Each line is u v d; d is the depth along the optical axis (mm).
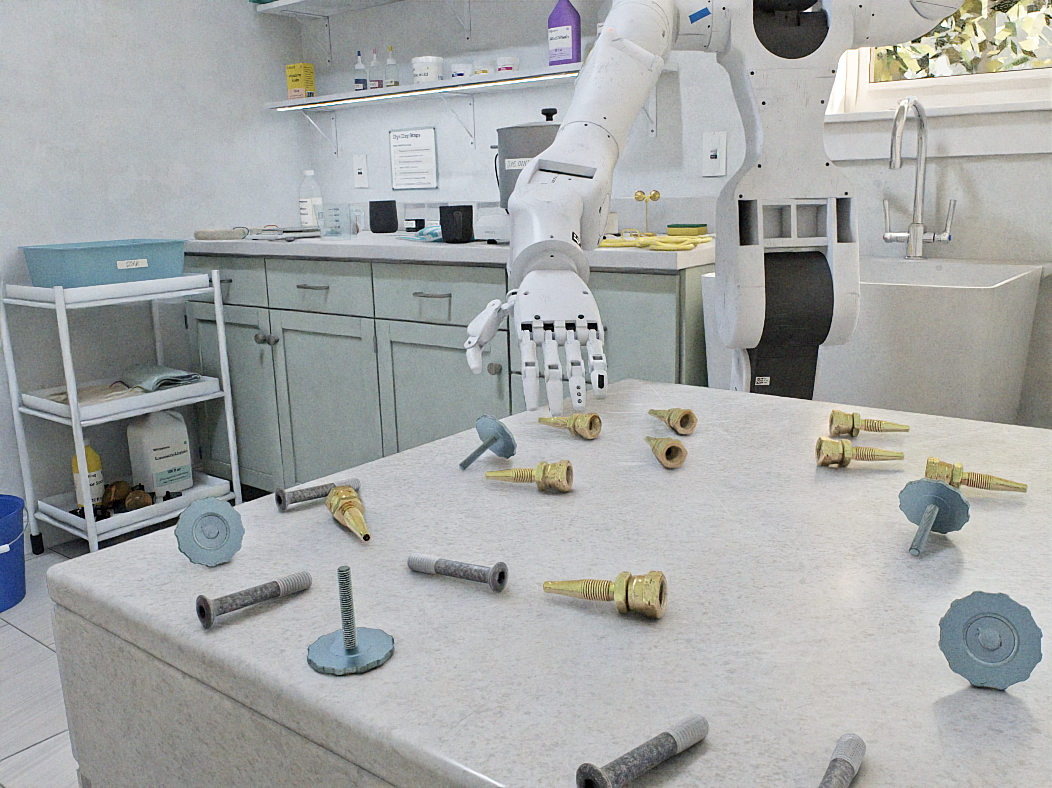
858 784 303
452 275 2307
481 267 2243
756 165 1438
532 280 878
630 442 715
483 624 423
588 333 831
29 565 2703
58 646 510
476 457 658
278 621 431
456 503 587
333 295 2604
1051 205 1992
